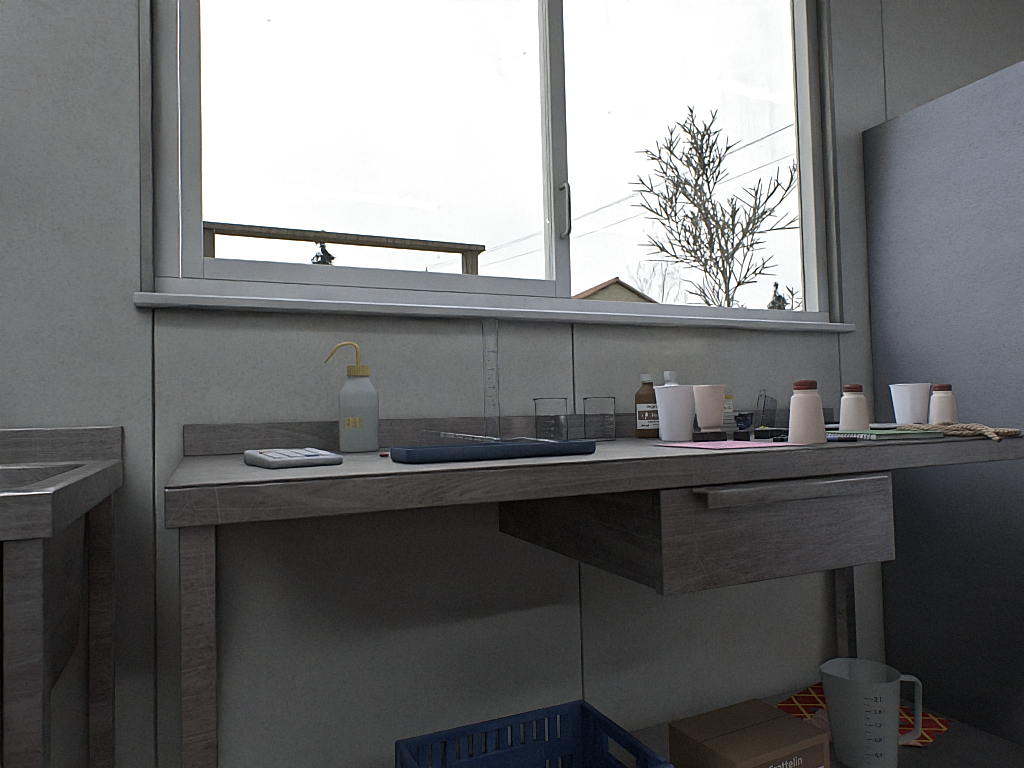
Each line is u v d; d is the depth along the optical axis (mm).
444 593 1475
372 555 1415
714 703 1757
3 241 1178
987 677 1750
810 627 1904
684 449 1078
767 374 1879
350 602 1392
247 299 1303
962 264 1797
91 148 1238
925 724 1610
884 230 2003
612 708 1633
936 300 1862
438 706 1459
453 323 1509
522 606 1548
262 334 1345
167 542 1261
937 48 2240
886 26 2141
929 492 1885
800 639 1887
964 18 2305
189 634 717
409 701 1433
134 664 1232
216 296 1283
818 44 2055
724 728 1320
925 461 1155
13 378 1176
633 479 914
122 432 1233
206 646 723
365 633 1402
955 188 1812
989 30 2360
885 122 1996
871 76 2103
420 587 1453
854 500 1090
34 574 681
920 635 1913
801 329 1895
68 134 1225
